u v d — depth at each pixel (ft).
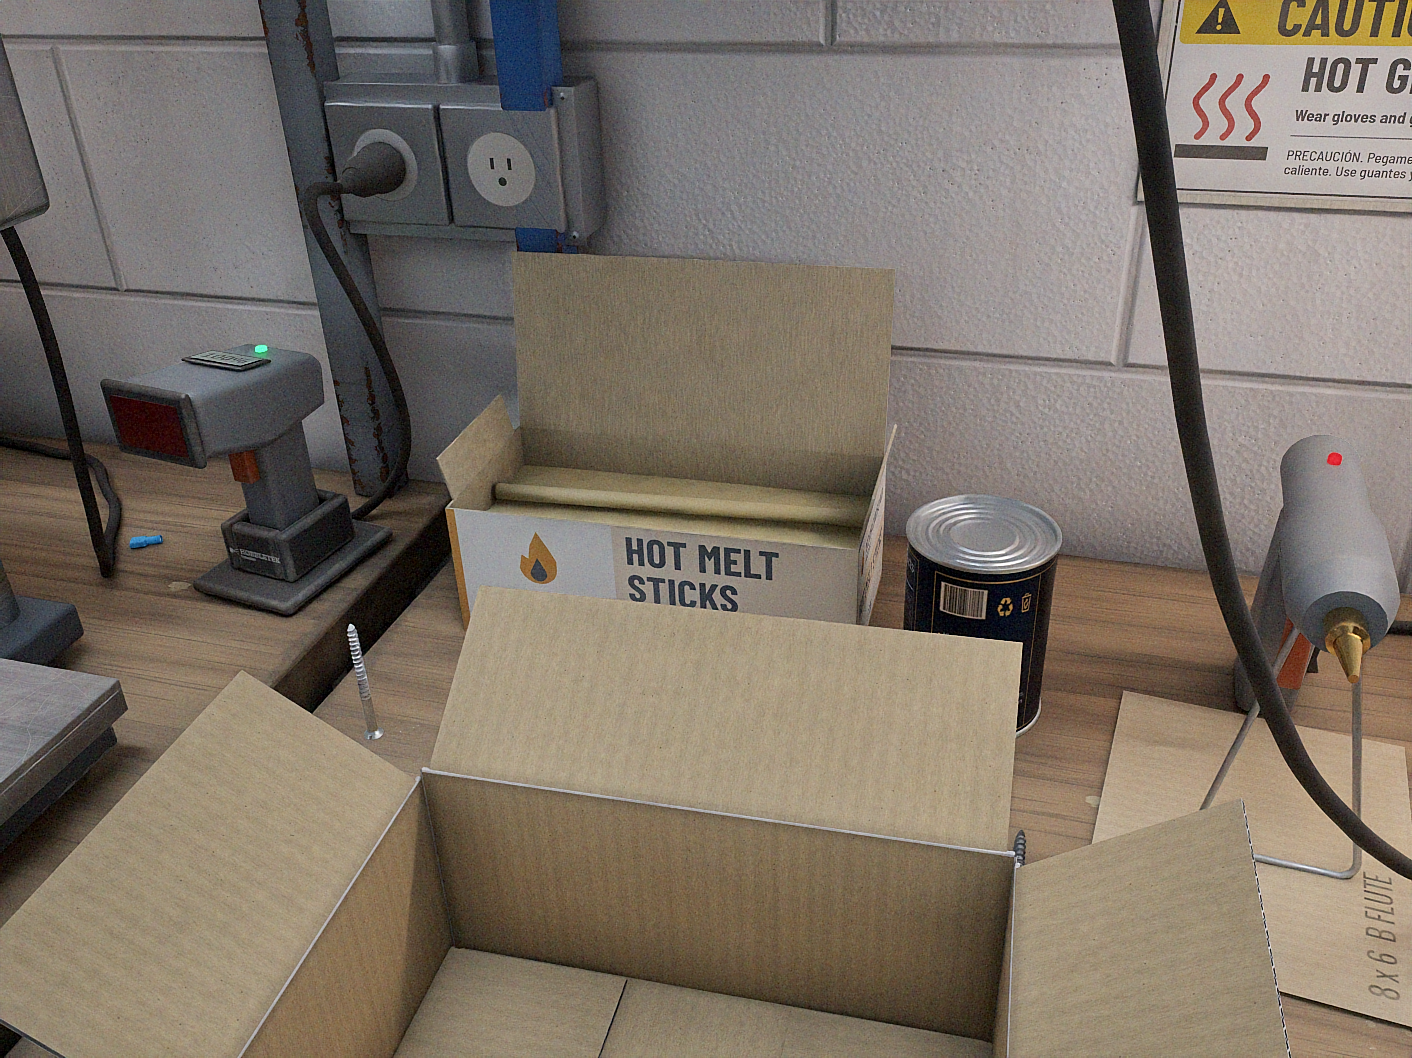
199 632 2.805
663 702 1.787
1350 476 2.083
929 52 2.570
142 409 2.529
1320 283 2.567
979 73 2.562
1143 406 2.802
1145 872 1.466
